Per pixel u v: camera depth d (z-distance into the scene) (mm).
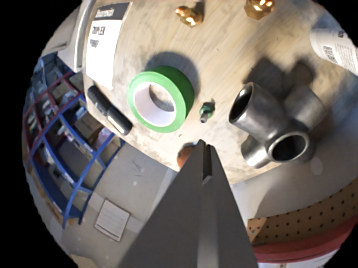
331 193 79
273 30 74
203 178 55
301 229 87
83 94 828
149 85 179
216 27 96
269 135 97
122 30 99
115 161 1144
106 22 71
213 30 100
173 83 125
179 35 111
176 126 176
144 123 190
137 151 1403
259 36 89
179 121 167
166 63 147
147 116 187
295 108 80
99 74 165
